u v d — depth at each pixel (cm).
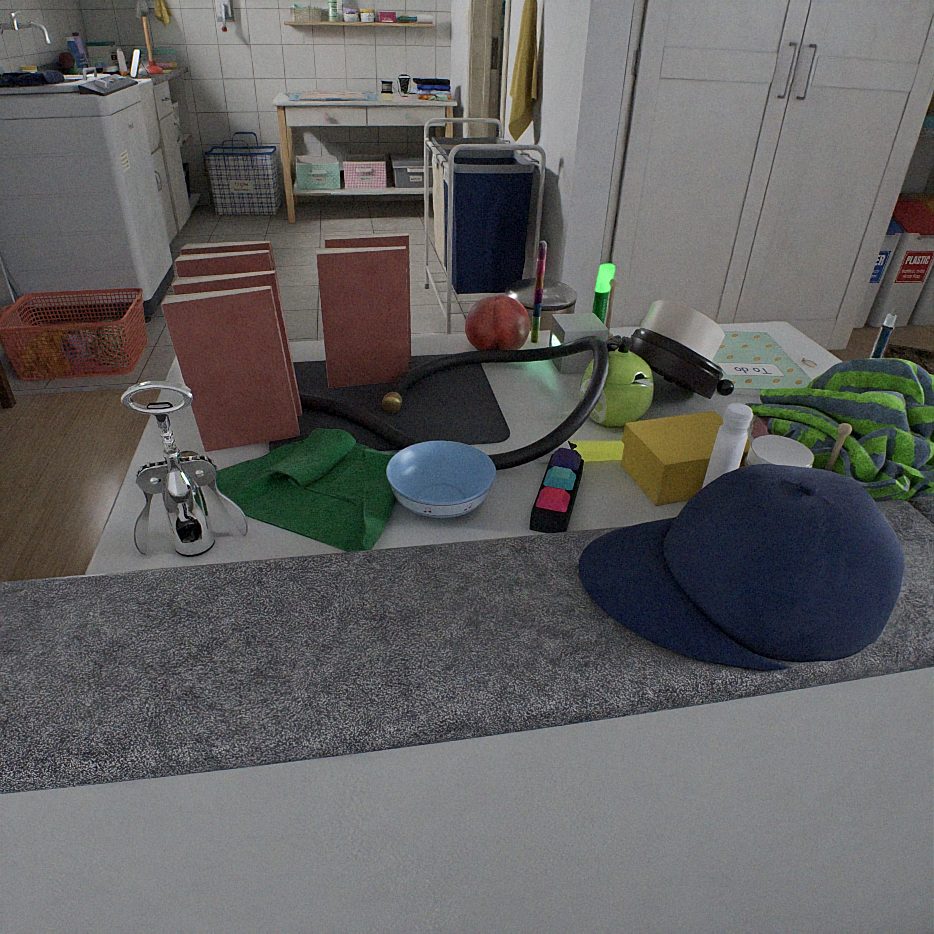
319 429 77.3
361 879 53.5
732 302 265.3
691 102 220.6
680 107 220.9
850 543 43.9
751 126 228.2
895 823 67.2
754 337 105.7
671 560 50.3
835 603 44.2
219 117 439.4
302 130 452.8
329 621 48.0
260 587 50.6
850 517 45.1
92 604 48.5
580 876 60.2
